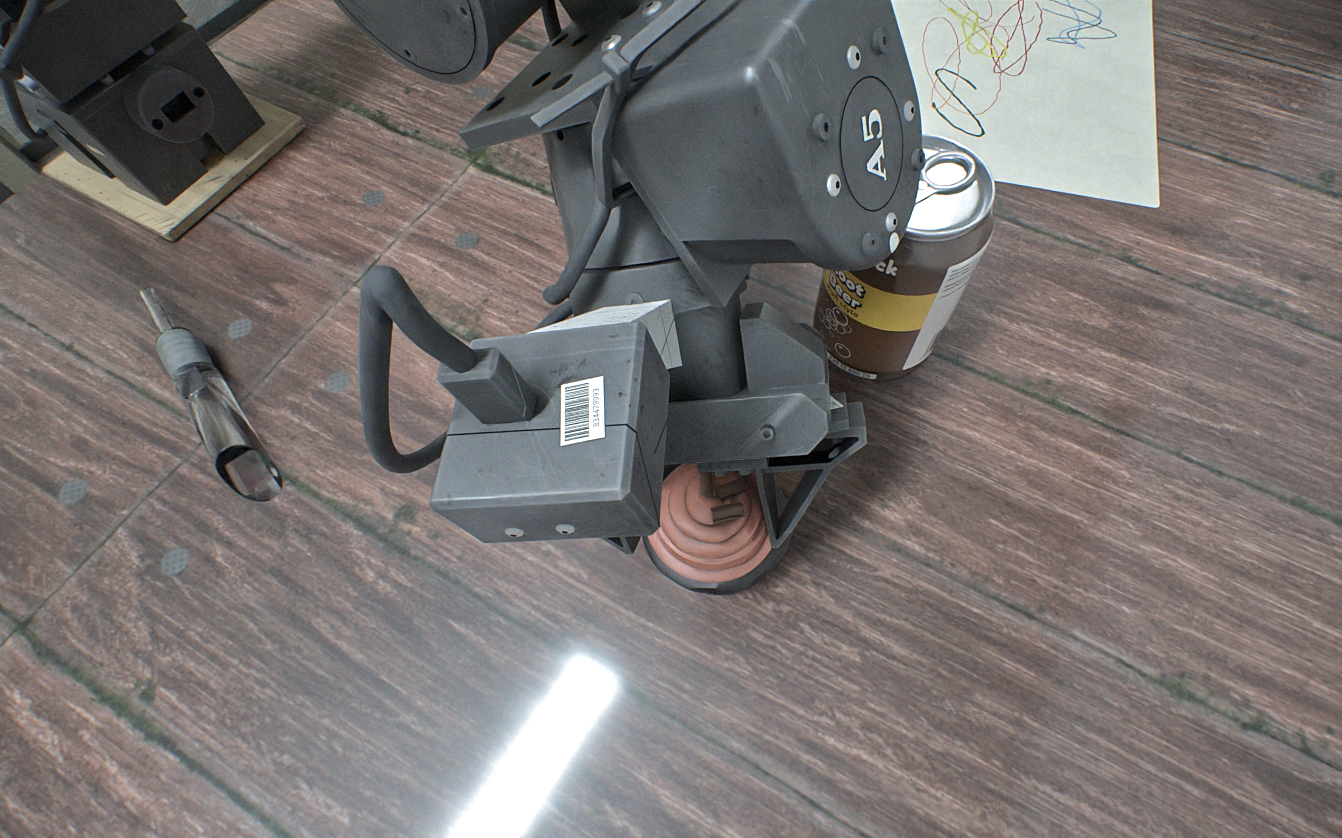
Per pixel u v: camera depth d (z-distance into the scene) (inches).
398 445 13.48
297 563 12.43
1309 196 15.98
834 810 10.48
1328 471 12.85
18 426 13.84
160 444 13.59
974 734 10.93
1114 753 10.76
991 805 10.47
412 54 7.02
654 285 8.09
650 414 5.55
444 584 12.20
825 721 11.06
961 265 10.39
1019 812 10.42
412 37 6.78
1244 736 10.84
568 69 7.23
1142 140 16.89
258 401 14.00
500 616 11.92
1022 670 11.35
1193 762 10.69
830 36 5.78
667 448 8.33
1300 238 15.41
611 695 11.30
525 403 5.17
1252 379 13.78
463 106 17.98
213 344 14.67
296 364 14.39
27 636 11.92
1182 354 14.08
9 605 12.18
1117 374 13.90
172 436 13.67
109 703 11.39
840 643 11.60
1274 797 10.45
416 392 14.02
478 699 11.31
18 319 15.07
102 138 14.35
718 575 10.64
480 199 16.45
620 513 5.10
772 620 11.80
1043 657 11.44
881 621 11.76
